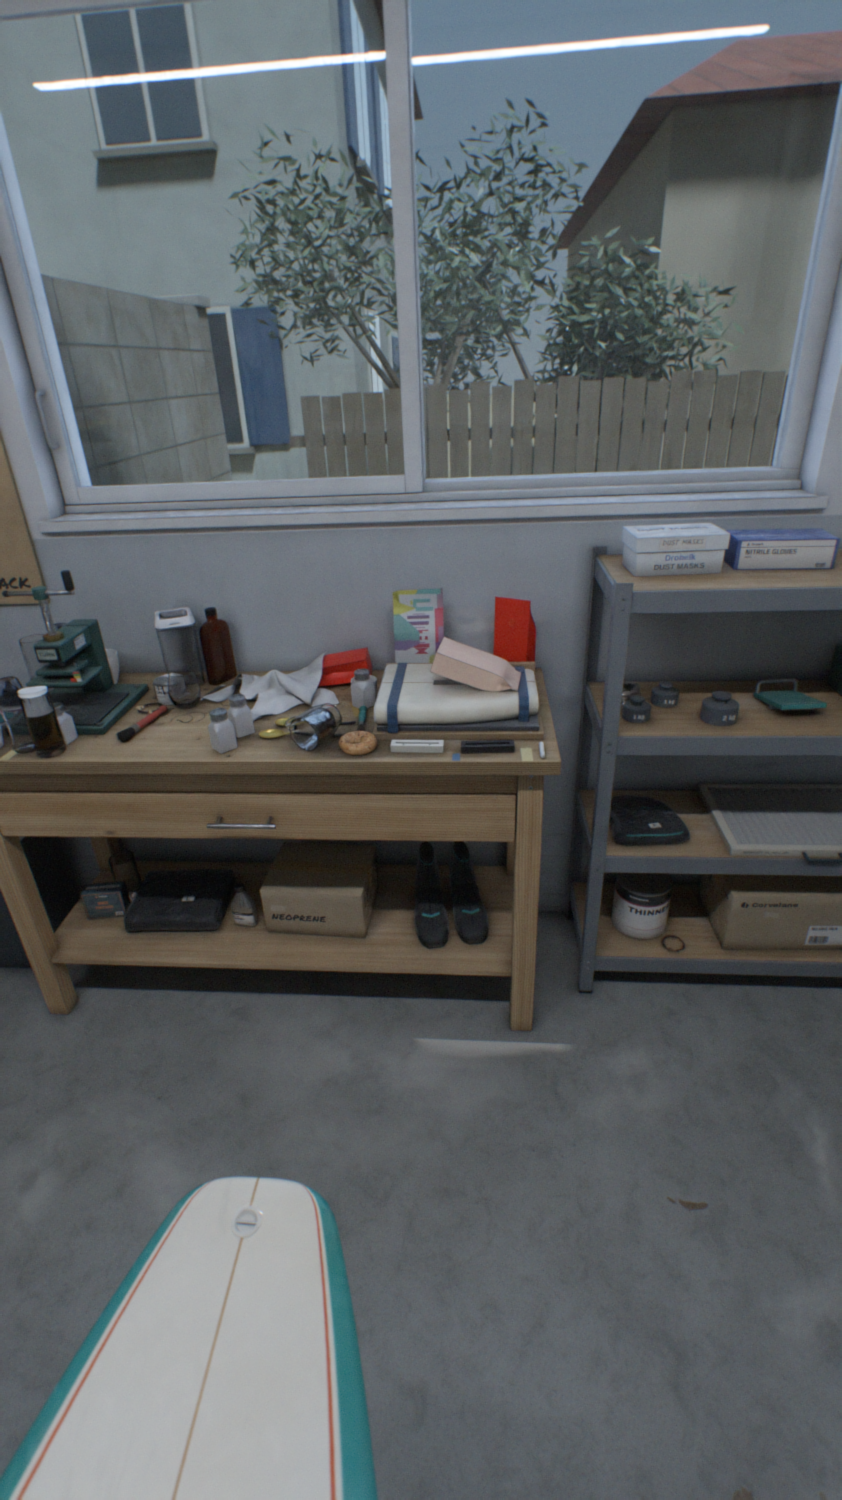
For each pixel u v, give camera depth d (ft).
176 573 6.566
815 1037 6.436
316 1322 2.270
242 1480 1.949
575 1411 4.222
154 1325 2.273
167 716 6.111
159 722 6.011
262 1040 6.681
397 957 6.571
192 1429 2.044
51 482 6.439
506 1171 5.494
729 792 7.020
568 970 7.276
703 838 6.418
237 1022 6.880
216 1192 2.626
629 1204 5.239
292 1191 2.617
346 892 6.611
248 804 5.689
